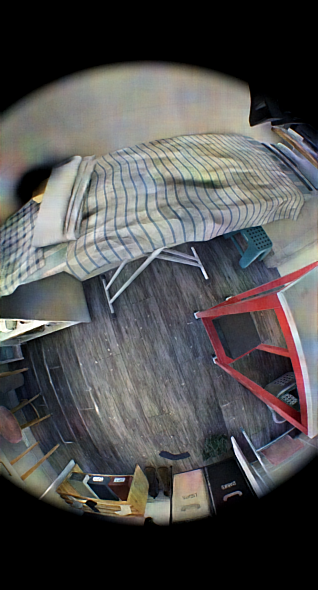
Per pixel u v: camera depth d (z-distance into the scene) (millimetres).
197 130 327
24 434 851
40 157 274
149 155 297
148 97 201
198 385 928
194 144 294
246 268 1052
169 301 1076
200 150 286
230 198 243
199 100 214
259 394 360
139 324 1068
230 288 1039
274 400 292
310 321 176
